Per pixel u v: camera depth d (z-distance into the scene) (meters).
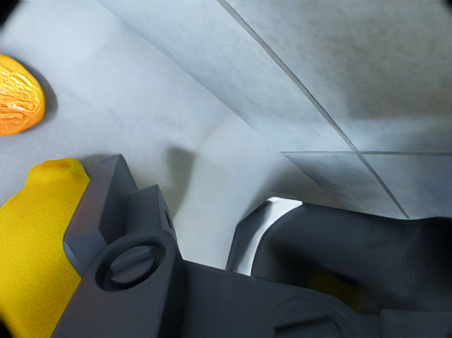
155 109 0.106
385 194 0.128
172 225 0.065
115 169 0.053
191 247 0.120
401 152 0.087
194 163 0.117
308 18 0.057
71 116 0.088
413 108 0.065
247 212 0.137
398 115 0.071
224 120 0.124
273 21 0.063
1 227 0.051
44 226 0.053
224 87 0.108
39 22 0.078
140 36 0.099
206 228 0.124
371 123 0.082
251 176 0.136
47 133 0.084
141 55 0.100
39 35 0.079
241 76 0.094
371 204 0.152
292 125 0.110
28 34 0.077
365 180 0.125
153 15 0.083
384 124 0.079
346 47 0.059
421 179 0.096
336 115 0.088
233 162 0.129
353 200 0.162
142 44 0.100
